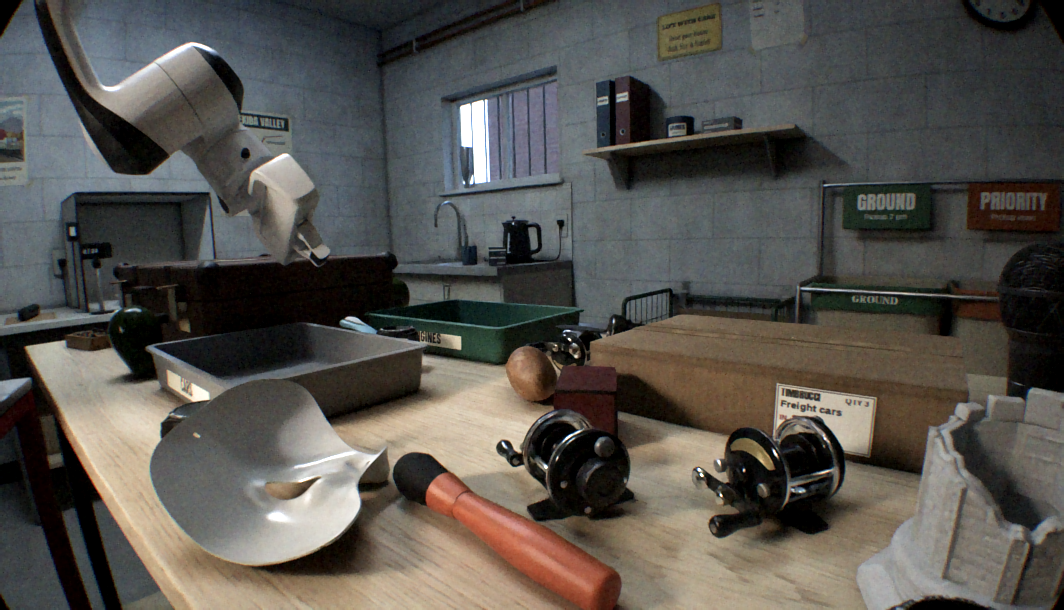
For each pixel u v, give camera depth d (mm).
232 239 2829
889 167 1799
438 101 3203
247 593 239
